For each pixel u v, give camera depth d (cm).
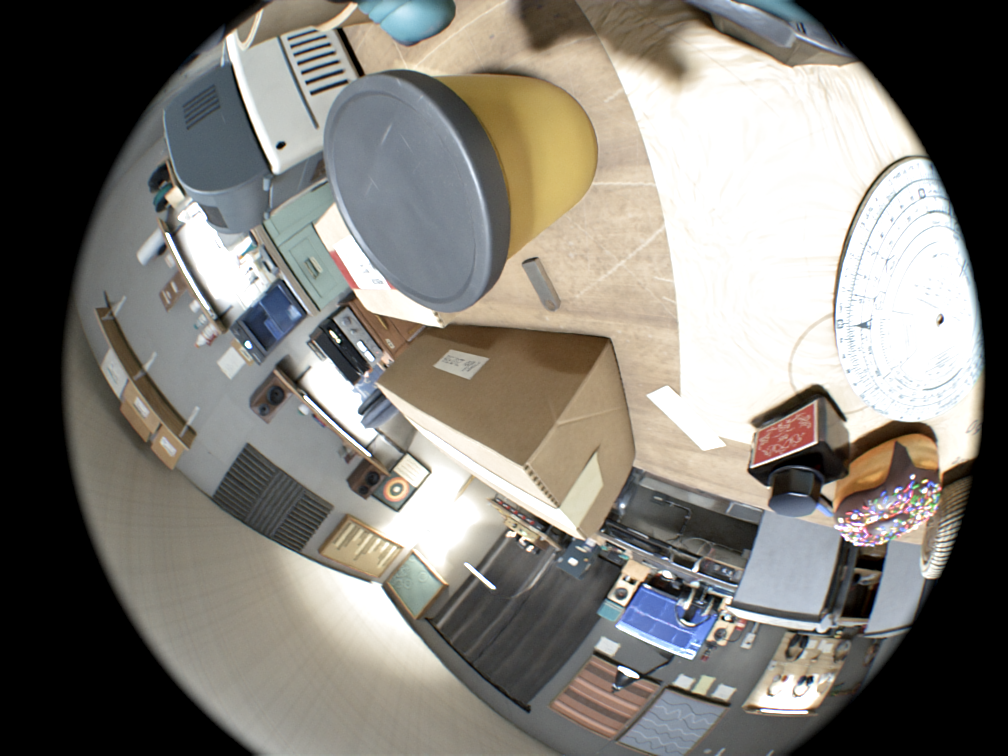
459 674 143.5
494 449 15.6
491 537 239.0
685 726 56.5
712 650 93.0
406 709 74.4
